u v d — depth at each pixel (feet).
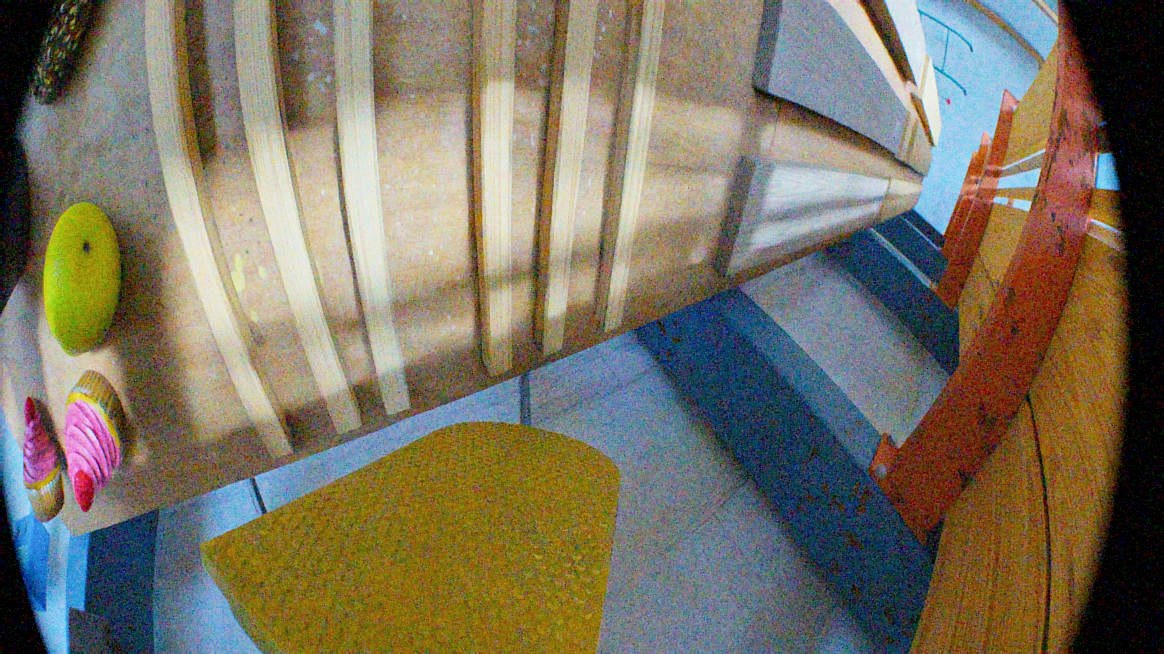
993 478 0.427
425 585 0.239
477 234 0.763
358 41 0.418
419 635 0.193
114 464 0.318
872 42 1.272
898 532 0.815
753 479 1.587
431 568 0.258
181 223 0.354
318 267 0.614
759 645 1.057
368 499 0.329
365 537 0.269
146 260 0.355
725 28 0.816
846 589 1.025
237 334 0.508
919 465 0.772
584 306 1.088
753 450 1.450
